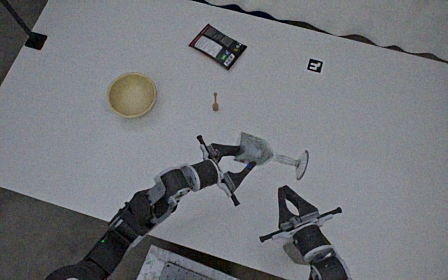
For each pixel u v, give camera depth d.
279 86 1.221
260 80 1.230
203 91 1.218
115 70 1.249
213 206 1.091
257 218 1.078
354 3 1.131
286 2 1.220
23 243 1.853
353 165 1.128
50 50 1.278
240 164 1.134
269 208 1.088
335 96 1.207
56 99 1.215
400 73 1.232
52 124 1.185
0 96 1.221
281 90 1.216
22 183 1.122
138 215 0.761
